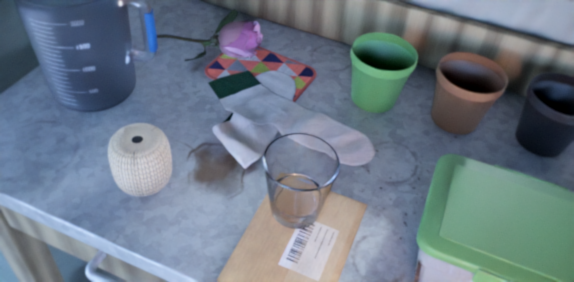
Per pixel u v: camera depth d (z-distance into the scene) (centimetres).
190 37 89.2
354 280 57.2
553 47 76.7
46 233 69.9
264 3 92.6
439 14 81.2
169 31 90.1
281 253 58.6
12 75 90.3
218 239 59.7
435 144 74.1
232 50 82.2
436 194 54.5
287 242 59.7
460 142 74.8
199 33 90.3
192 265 57.0
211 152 69.7
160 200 63.2
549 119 68.6
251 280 55.8
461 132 75.6
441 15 81.0
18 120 71.5
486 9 81.6
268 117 74.3
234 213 62.6
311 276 56.7
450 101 72.0
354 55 73.2
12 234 77.4
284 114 74.7
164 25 91.3
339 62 87.0
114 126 72.0
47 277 89.5
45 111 73.2
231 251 58.7
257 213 62.4
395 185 67.8
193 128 72.9
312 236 60.6
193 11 95.4
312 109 77.7
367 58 80.0
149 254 57.6
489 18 82.5
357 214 63.4
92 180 64.7
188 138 71.3
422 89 83.2
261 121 73.6
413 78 85.2
